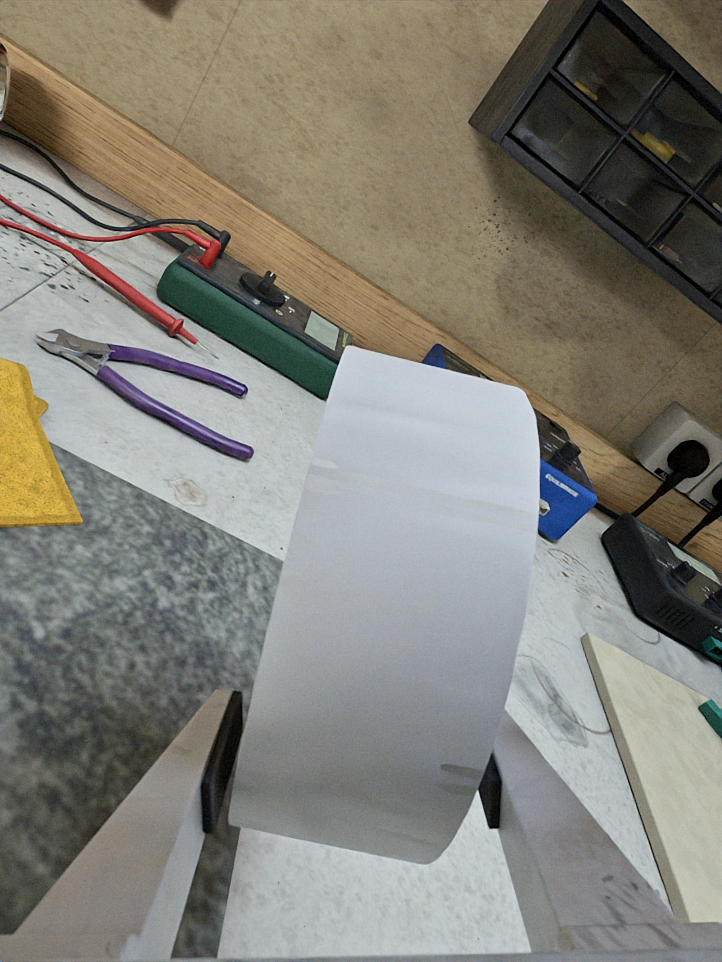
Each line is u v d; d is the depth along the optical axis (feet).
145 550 0.987
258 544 1.156
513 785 0.371
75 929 0.272
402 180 2.013
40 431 1.022
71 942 0.258
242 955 0.665
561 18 1.476
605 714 1.412
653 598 1.856
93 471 1.045
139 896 0.290
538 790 0.366
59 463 1.014
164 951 0.303
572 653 1.524
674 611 1.865
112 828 0.333
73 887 0.294
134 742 0.760
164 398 1.317
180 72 1.869
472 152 1.972
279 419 1.529
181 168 1.921
